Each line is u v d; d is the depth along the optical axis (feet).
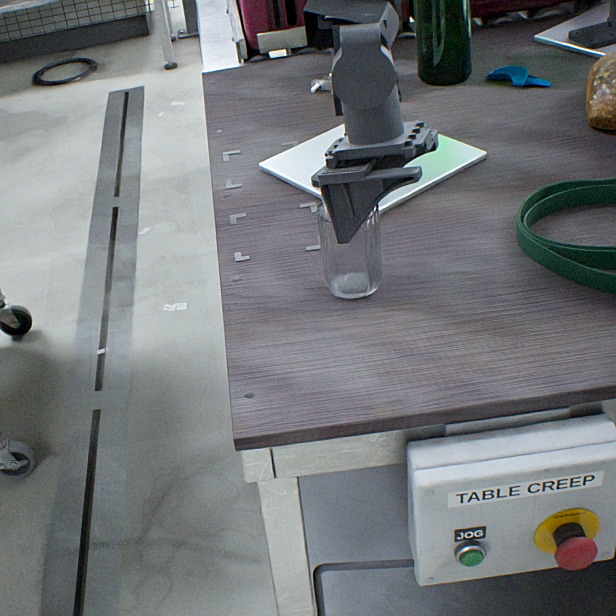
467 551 2.782
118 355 6.827
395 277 3.358
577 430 2.707
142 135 9.930
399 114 2.935
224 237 3.820
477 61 4.785
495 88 4.479
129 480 5.754
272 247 3.686
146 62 11.769
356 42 2.613
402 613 3.792
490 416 2.767
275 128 4.571
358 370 2.985
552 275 3.180
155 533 5.357
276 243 3.704
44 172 9.659
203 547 5.201
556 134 3.989
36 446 6.185
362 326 3.165
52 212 8.885
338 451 2.883
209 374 6.441
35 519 5.637
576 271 3.091
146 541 5.321
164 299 7.302
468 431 2.802
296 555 3.222
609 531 2.768
